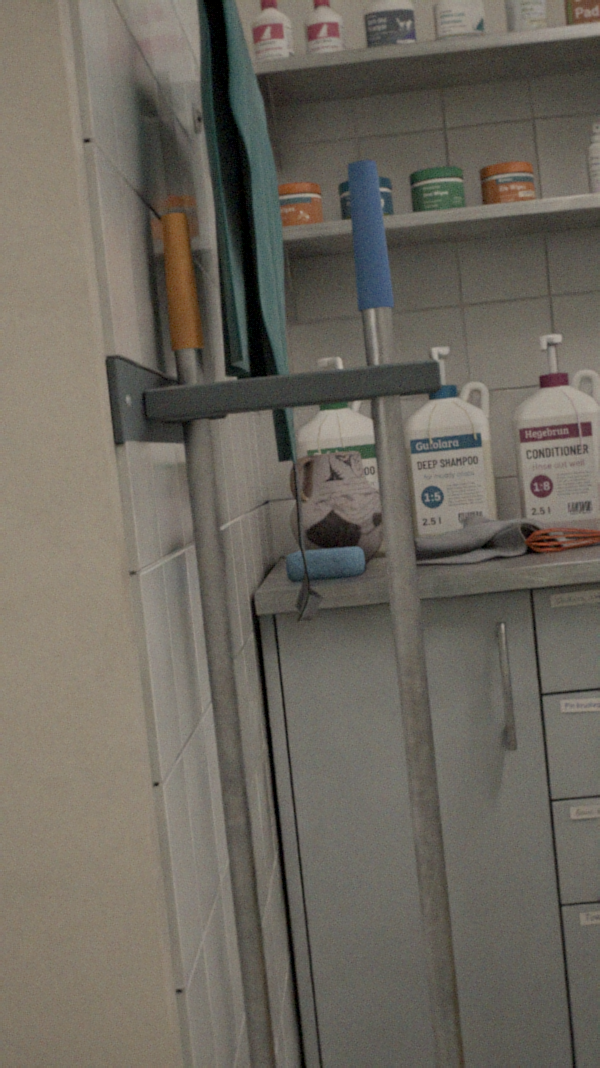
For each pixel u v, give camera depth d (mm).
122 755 955
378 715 1923
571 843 1923
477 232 2364
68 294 939
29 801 959
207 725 1299
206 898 1177
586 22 2273
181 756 1116
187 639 1221
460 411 2261
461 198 2292
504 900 1931
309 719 1927
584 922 1927
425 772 1118
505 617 1910
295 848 1937
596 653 1908
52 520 948
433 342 2461
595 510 2227
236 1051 1280
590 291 2450
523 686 1914
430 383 1089
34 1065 969
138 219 1177
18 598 951
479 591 1869
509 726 1874
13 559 950
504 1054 1943
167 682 1081
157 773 1013
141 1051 965
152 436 1131
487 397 2288
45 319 940
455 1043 1130
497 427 2465
